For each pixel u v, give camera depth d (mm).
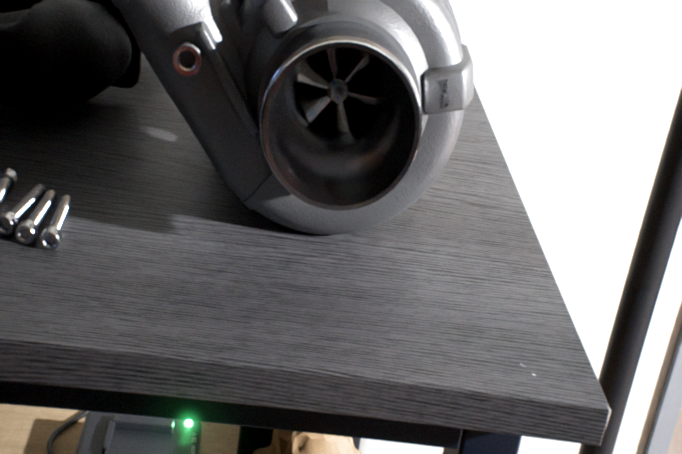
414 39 663
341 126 707
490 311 680
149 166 775
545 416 611
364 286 680
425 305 673
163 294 633
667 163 1199
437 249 740
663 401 1602
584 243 1496
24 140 777
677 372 1581
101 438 1363
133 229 693
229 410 642
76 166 756
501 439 661
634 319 1273
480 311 678
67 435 1436
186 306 627
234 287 653
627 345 1288
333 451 1262
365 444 1626
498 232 778
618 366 1302
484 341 649
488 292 701
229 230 713
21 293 611
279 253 698
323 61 700
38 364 580
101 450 1344
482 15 1350
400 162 660
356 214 711
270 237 714
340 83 690
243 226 721
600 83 1397
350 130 709
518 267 737
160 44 648
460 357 629
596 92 1402
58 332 585
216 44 652
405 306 668
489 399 605
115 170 760
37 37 758
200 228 709
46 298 611
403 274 702
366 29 642
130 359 581
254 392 595
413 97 631
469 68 674
